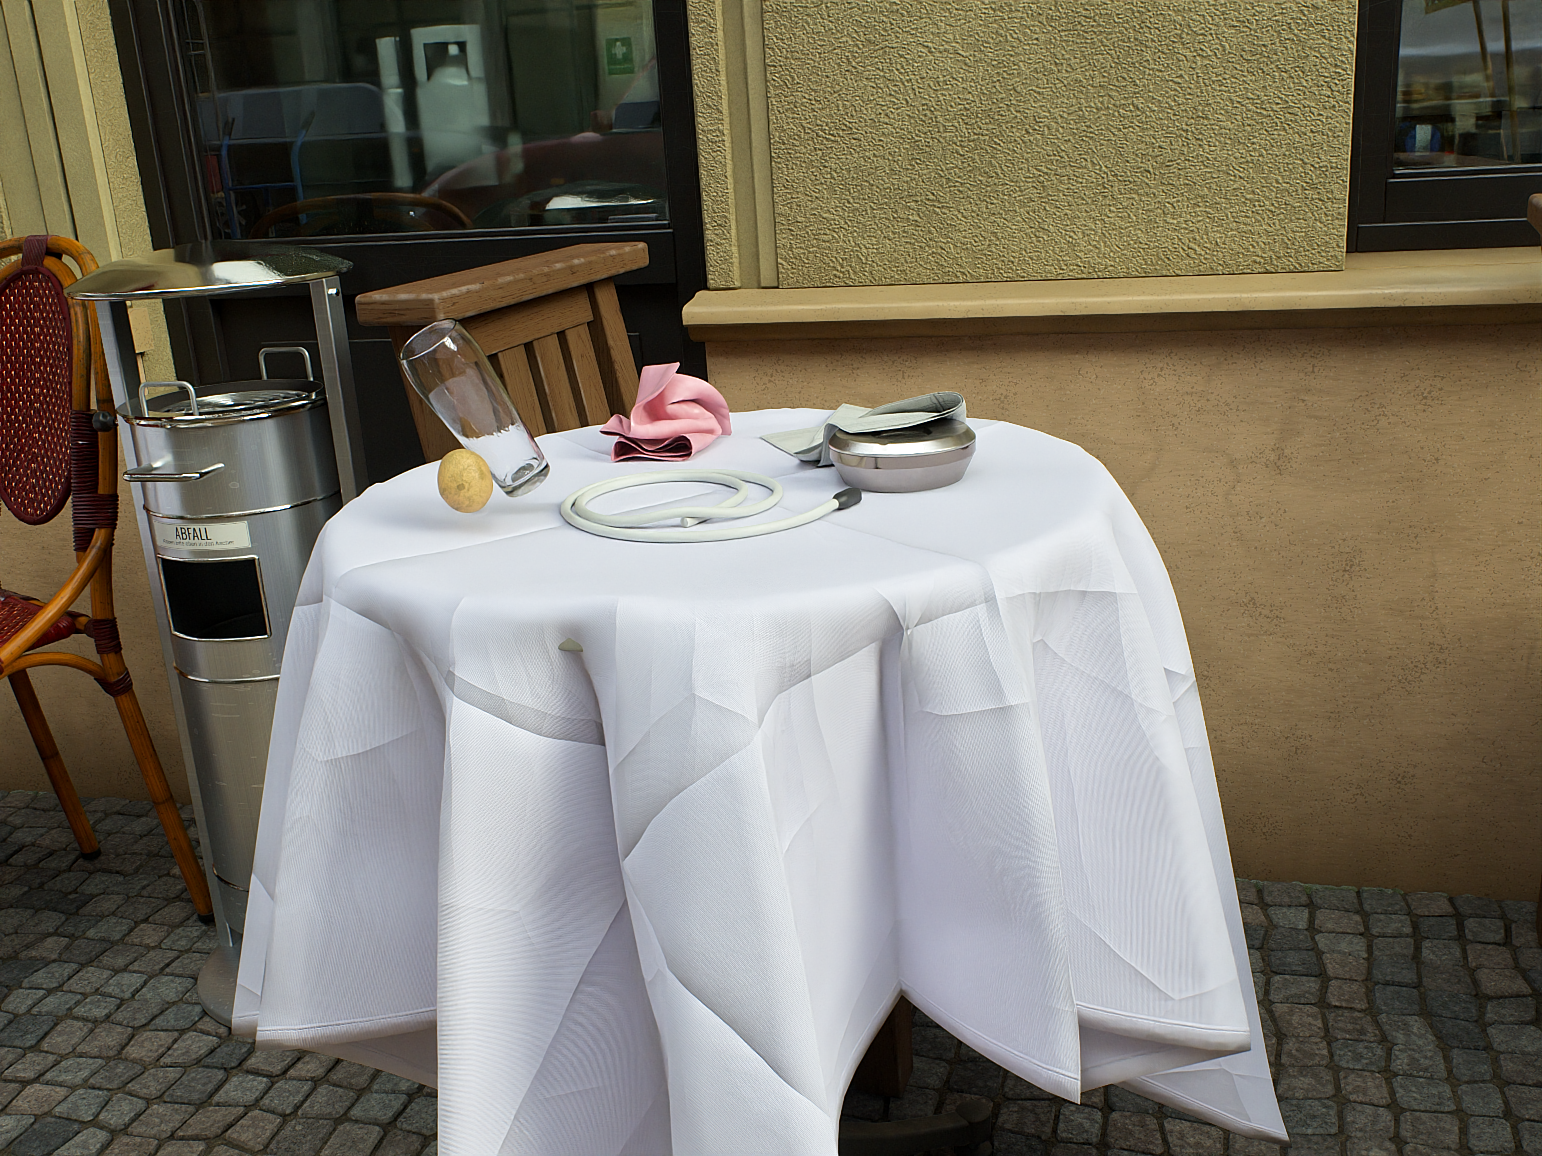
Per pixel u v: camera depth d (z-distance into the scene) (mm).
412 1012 1109
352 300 2282
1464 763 1901
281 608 1706
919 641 944
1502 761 1887
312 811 1042
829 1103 1029
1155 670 1060
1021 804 953
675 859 909
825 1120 895
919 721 966
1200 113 1777
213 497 1654
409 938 1089
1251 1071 1281
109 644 1909
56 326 1916
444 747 1045
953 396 1211
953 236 1896
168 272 1573
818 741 953
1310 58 1728
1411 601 1857
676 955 911
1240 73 1752
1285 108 1751
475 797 946
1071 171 1835
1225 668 1945
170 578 1806
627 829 936
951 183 1877
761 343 1977
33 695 2179
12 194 2252
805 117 1900
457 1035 963
